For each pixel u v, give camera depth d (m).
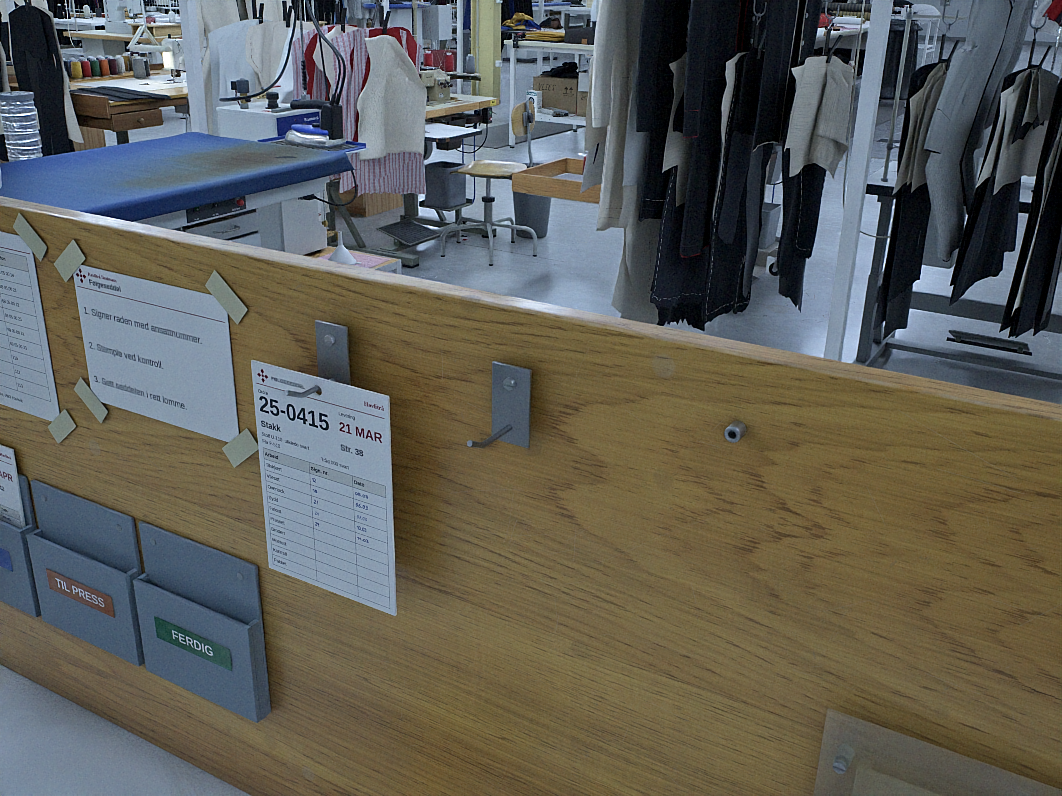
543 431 0.576
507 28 11.880
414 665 0.693
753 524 0.527
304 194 3.504
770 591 0.535
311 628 0.736
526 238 6.208
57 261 0.744
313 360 0.648
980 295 5.322
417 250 5.900
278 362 0.665
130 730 0.910
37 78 5.626
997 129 3.149
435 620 0.669
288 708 0.781
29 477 0.859
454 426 0.607
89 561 0.825
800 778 0.564
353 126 4.446
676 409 0.528
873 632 0.513
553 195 4.965
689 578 0.558
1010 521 0.461
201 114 4.575
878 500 0.489
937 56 19.874
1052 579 0.460
